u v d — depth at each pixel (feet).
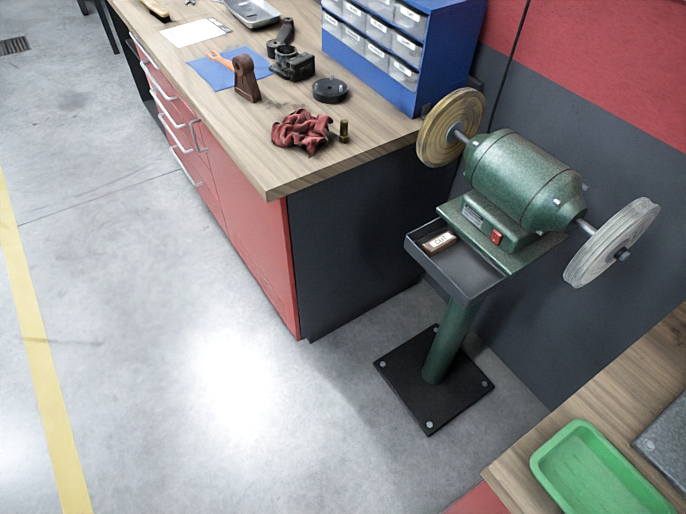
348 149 3.664
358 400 5.294
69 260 6.554
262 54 4.688
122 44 7.839
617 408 2.301
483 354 5.729
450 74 3.845
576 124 3.424
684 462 2.093
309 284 4.658
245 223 5.029
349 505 4.575
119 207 7.295
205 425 5.061
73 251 6.667
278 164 3.516
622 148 3.202
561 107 3.469
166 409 5.168
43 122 8.775
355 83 4.351
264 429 5.048
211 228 7.042
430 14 3.258
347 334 5.868
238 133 3.770
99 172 7.847
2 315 5.924
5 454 4.809
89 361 5.530
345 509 4.551
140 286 6.284
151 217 7.166
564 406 2.300
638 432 2.223
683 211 3.032
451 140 3.332
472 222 3.229
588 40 3.081
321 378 5.462
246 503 4.563
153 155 8.193
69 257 6.591
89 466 4.753
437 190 4.861
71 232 6.913
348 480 4.727
